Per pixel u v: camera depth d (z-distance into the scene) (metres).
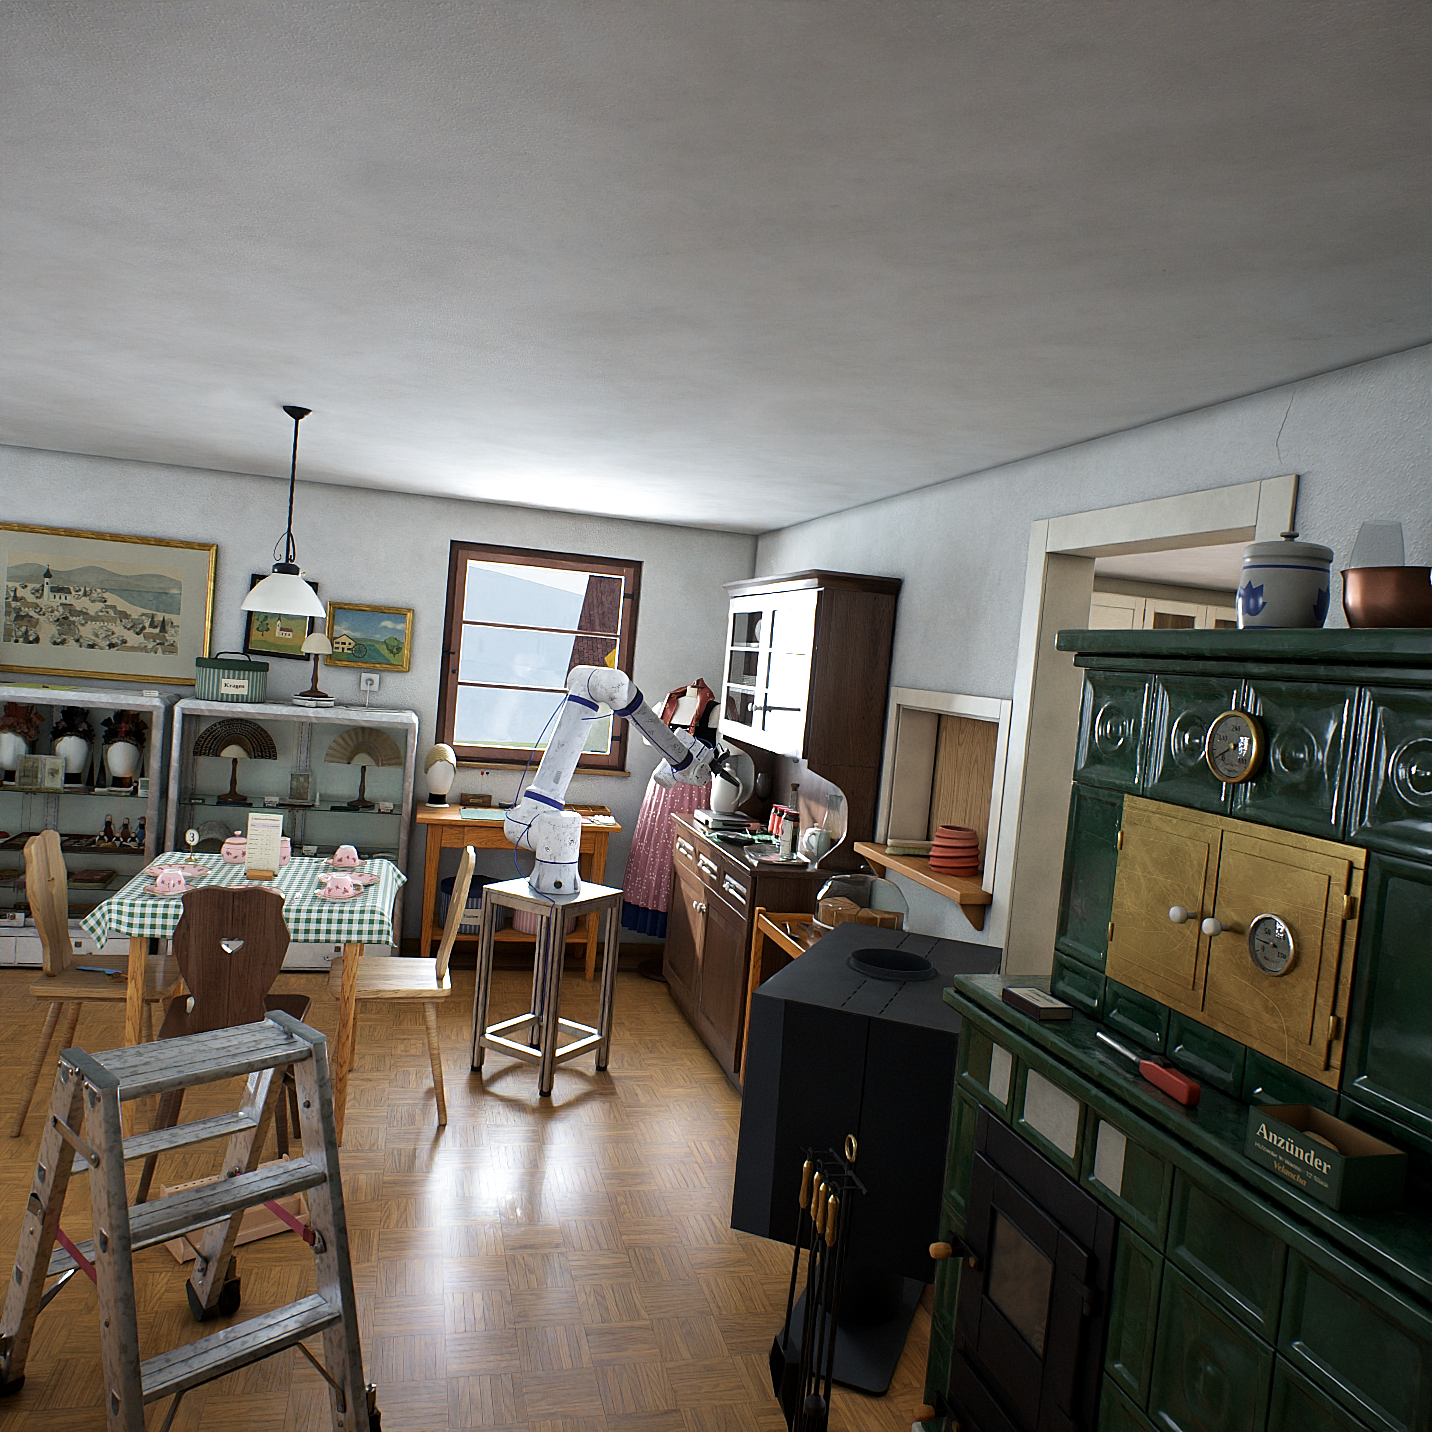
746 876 4.091
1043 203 1.555
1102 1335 1.591
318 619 5.406
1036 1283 1.977
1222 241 1.629
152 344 2.858
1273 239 1.606
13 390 3.671
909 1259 2.364
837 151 1.455
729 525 5.602
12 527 5.023
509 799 5.700
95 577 5.134
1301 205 1.490
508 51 1.281
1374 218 1.510
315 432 3.959
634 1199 3.273
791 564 5.353
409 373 2.924
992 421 2.876
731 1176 3.474
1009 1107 1.879
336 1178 2.187
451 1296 2.712
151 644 5.214
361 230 1.901
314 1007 4.663
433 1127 3.631
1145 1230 1.525
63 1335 2.440
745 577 5.932
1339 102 1.231
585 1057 4.371
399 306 2.327
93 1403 2.241
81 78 1.440
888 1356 2.612
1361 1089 1.335
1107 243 1.674
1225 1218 1.392
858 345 2.312
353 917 3.329
